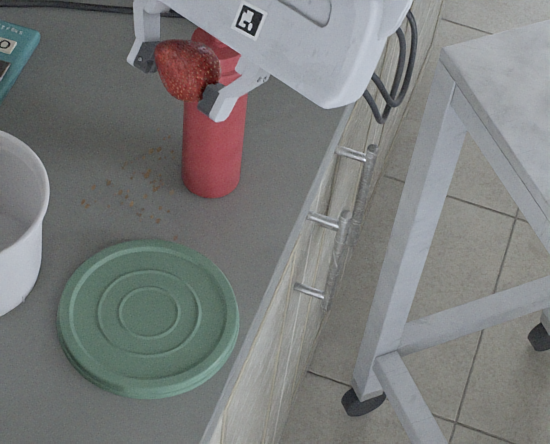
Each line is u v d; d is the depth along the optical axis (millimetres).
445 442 1759
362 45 682
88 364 985
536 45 1383
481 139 1344
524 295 1922
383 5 685
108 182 1110
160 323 1016
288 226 1098
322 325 1889
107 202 1097
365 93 1206
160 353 998
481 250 2228
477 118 1340
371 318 1799
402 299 1722
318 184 1158
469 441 1997
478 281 2187
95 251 1065
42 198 982
